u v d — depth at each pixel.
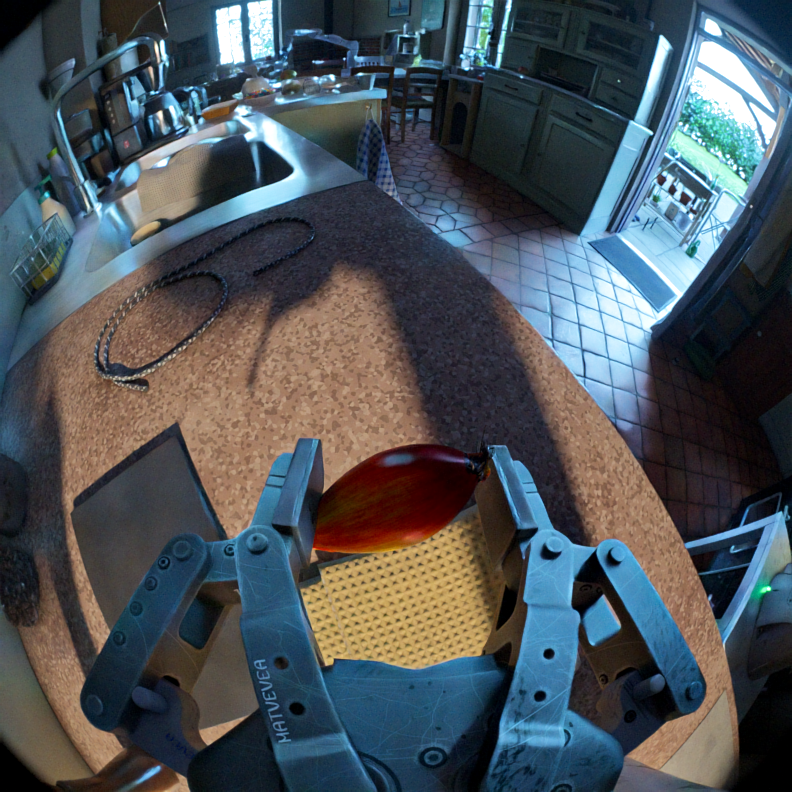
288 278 0.293
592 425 0.234
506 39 1.268
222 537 0.181
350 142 1.047
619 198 1.717
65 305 0.283
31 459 0.181
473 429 0.228
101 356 0.244
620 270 1.763
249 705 0.122
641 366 1.379
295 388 0.237
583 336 1.435
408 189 2.012
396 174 2.140
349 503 0.092
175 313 0.270
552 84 1.308
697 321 1.616
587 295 1.592
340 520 0.092
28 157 0.203
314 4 1.948
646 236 2.158
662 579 0.170
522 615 0.052
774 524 0.276
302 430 0.222
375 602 0.165
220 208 0.367
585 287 1.625
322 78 0.945
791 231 0.397
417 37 2.088
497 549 0.085
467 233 1.767
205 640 0.056
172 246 0.326
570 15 0.727
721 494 1.037
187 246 0.324
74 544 0.157
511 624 0.056
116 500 0.176
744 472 1.089
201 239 0.330
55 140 0.299
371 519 0.088
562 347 1.389
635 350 1.428
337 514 0.093
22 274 0.275
